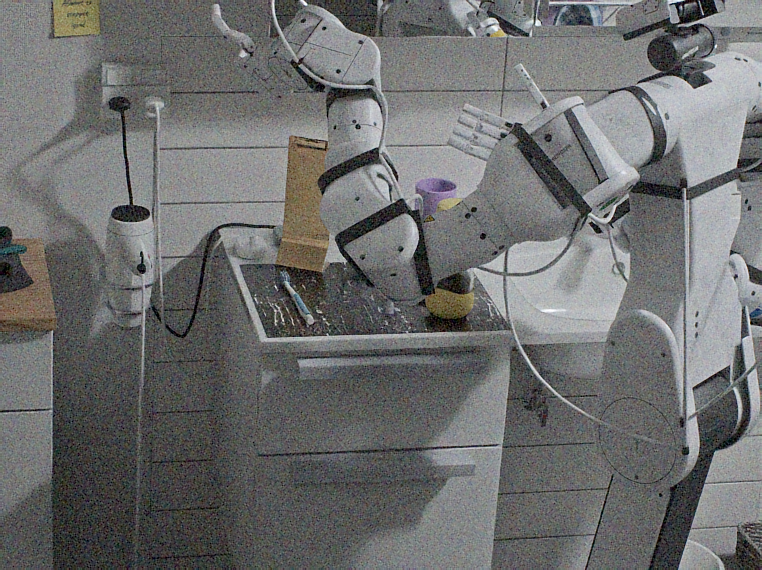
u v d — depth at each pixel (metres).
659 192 2.824
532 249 3.704
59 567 3.908
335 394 3.357
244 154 3.659
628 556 3.054
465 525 3.506
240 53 3.095
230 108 3.620
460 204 2.686
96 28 3.512
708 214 2.859
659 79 2.794
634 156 2.699
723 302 2.939
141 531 3.914
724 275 2.927
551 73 3.720
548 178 2.693
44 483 3.458
